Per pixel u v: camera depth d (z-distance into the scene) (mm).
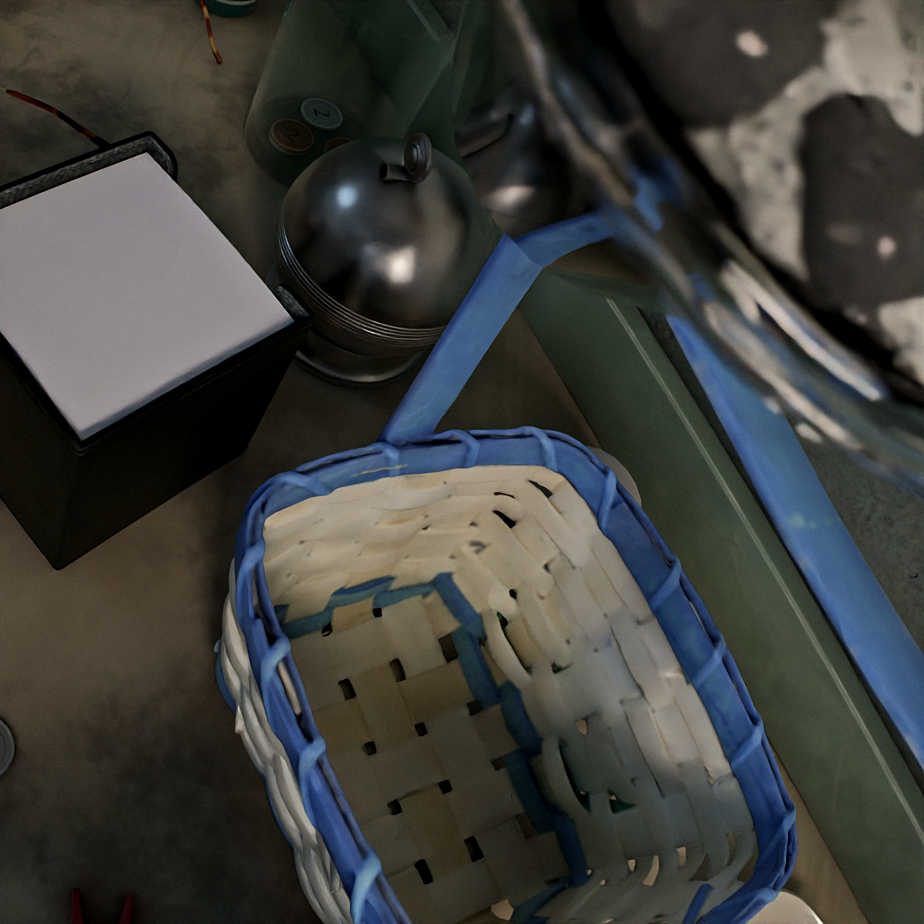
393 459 303
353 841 230
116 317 301
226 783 341
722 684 318
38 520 332
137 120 470
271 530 297
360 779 360
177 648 357
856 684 417
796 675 432
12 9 470
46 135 441
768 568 430
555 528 358
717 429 456
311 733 241
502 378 492
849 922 427
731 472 445
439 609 402
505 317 273
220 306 321
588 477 344
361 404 447
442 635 401
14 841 300
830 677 416
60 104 454
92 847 310
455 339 269
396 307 390
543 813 372
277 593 336
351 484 306
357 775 360
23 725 319
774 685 444
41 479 307
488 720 386
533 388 498
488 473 343
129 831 319
